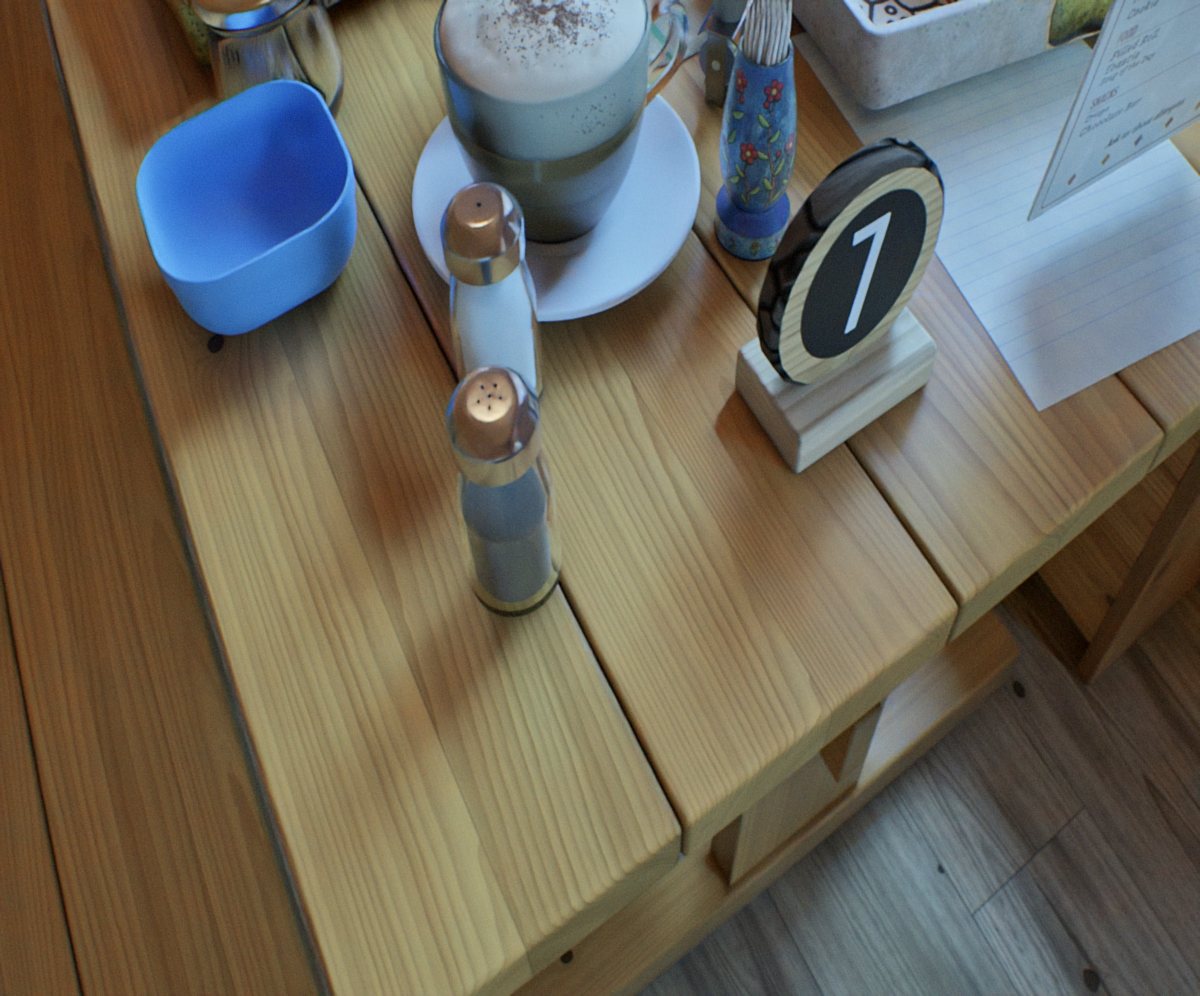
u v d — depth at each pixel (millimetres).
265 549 416
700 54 520
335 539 418
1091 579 1120
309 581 409
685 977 1055
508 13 410
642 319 468
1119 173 506
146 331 477
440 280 485
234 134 495
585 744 372
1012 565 402
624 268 461
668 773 366
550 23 408
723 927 1078
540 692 382
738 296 473
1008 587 417
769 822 978
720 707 377
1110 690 1186
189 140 483
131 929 644
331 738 376
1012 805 1127
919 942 1061
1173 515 969
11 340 897
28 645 746
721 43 507
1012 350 452
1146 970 1033
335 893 349
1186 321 458
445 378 456
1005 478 420
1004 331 457
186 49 584
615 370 454
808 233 363
